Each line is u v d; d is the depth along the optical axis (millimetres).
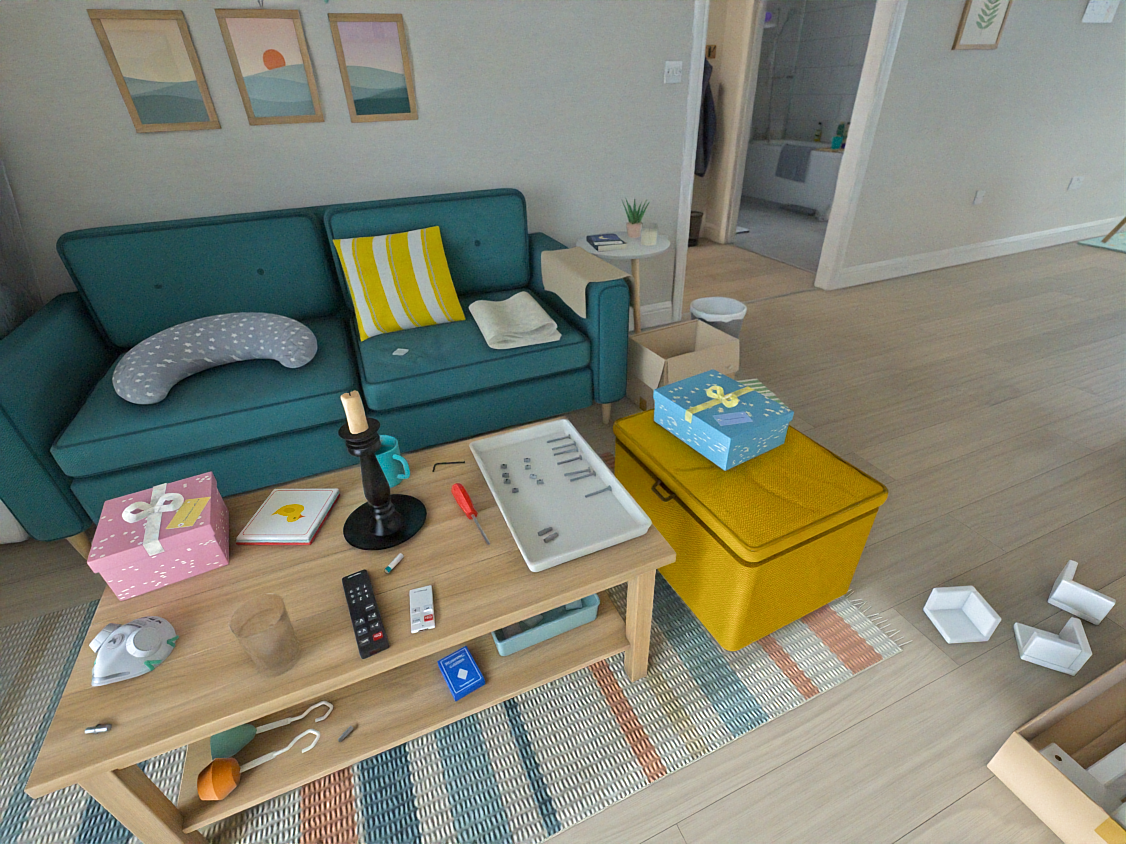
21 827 1001
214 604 917
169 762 1091
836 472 1206
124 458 1414
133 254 1673
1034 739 1080
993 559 1487
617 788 1027
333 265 2046
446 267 1953
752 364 2546
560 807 1002
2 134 1655
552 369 1811
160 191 1871
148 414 1445
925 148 3155
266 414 1506
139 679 802
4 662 1298
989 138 3320
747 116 3943
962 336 2746
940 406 2176
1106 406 2139
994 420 2077
